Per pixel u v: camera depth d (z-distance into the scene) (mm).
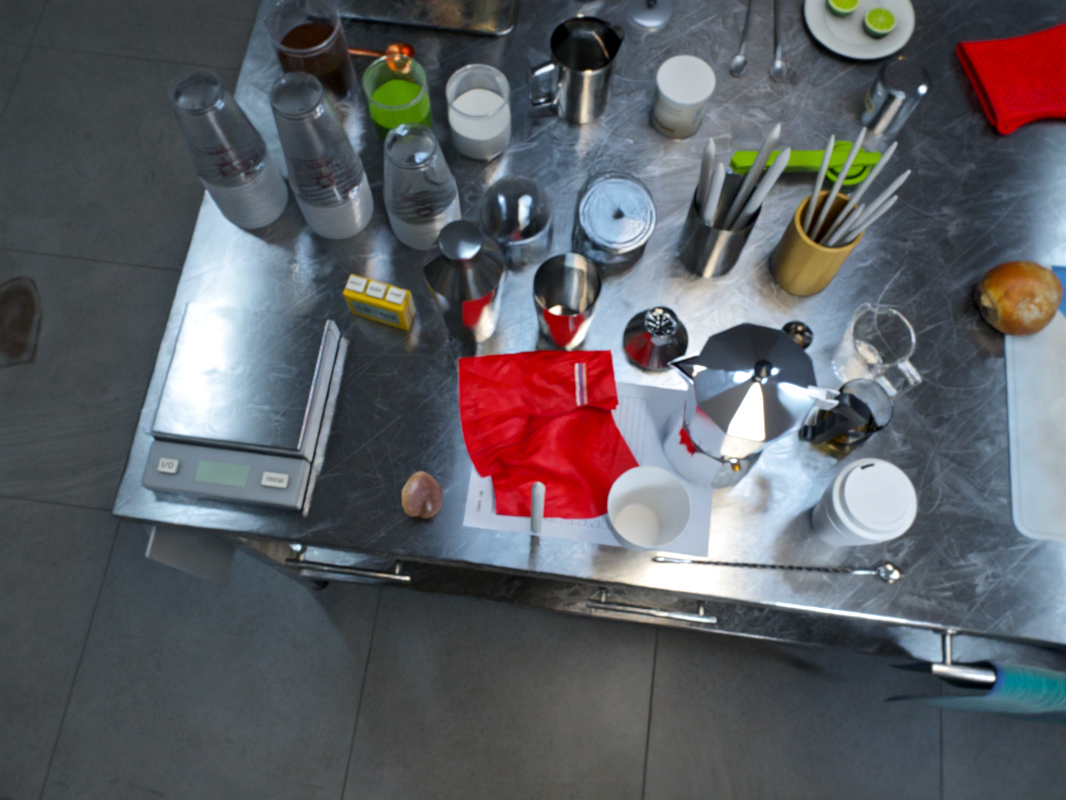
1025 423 1113
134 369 2073
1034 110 1246
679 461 1065
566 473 1060
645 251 1191
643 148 1243
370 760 1803
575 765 1803
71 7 2410
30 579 1916
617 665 1866
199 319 1102
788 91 1276
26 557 1931
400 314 1104
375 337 1148
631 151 1241
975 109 1268
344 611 1898
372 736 1818
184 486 1052
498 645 1878
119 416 2036
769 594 1046
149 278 2149
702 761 1807
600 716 1833
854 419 911
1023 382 1131
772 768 1804
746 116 1261
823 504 996
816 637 1654
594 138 1248
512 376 1129
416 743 1814
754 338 908
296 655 1869
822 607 1041
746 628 1658
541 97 1270
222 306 1108
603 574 1052
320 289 1170
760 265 1185
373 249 1189
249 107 1261
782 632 1656
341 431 1107
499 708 1837
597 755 1809
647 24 1303
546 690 1849
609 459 1095
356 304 1117
